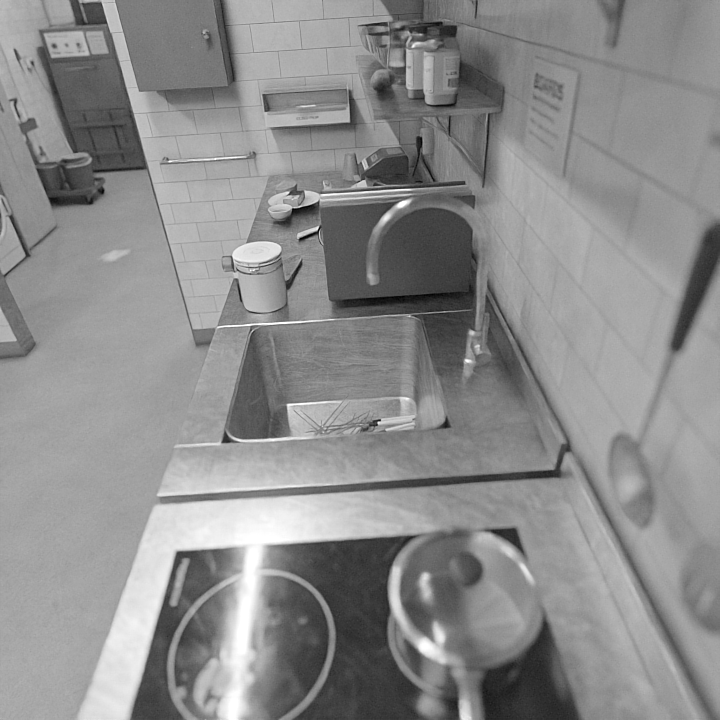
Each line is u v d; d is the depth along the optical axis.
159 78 2.113
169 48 2.057
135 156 6.073
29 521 2.034
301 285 1.548
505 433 1.001
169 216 2.584
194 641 0.705
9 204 3.974
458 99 1.257
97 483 2.177
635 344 0.673
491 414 1.047
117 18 2.121
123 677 0.676
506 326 1.196
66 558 1.889
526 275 1.080
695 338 0.552
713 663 0.559
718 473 0.531
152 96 2.284
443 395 1.103
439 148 1.983
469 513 0.855
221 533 0.849
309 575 0.775
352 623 0.713
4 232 3.860
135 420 2.492
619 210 0.691
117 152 6.023
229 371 1.213
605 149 0.717
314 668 0.669
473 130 1.443
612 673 0.649
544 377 1.015
